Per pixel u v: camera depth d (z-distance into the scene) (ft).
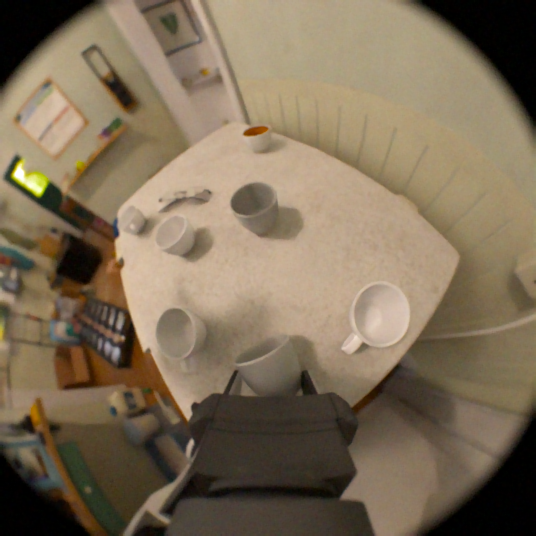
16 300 2.639
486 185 0.301
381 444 1.201
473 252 0.545
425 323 0.506
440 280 0.531
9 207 2.857
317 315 0.648
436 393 1.122
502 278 0.372
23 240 3.541
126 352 3.661
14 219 3.246
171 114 3.469
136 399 3.088
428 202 0.710
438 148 0.441
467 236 0.548
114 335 3.709
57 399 1.520
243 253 0.828
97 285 5.372
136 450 2.203
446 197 0.570
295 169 0.955
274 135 1.165
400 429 1.197
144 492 1.315
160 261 0.957
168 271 0.912
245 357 0.588
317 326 0.633
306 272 0.720
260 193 0.770
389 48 0.224
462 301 0.758
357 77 0.488
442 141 0.396
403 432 1.111
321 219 0.790
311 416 0.259
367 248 0.684
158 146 4.276
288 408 0.291
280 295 0.714
